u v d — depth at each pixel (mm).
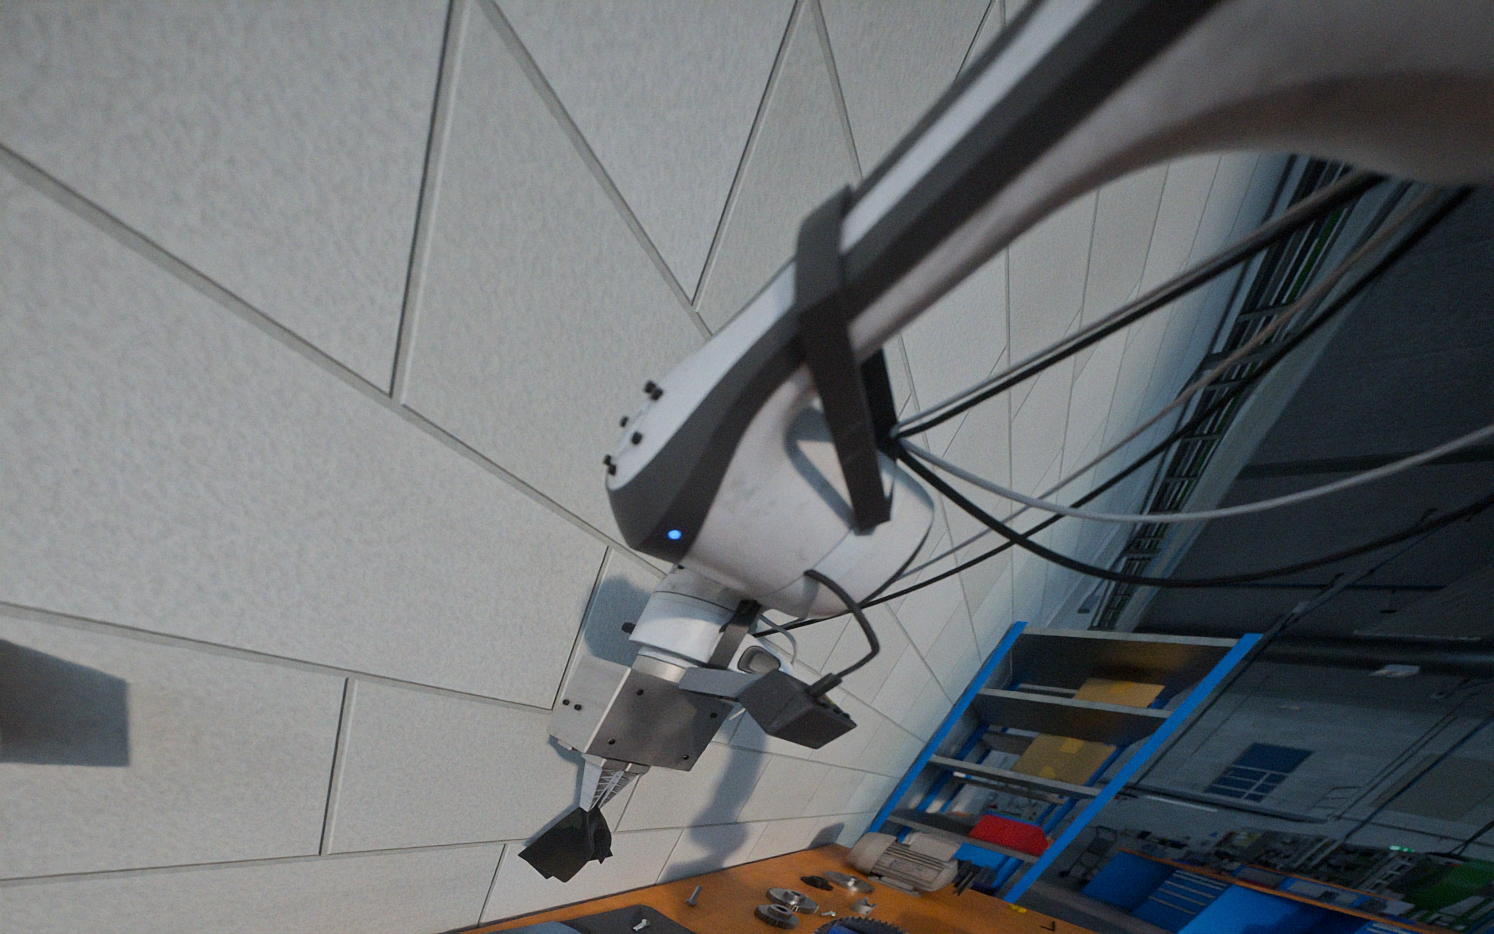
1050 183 122
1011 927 1157
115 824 298
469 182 246
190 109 187
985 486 239
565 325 309
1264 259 1166
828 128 349
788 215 365
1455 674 8211
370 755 383
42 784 266
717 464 203
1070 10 107
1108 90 108
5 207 174
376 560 312
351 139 215
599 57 252
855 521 233
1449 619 6327
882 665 1061
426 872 495
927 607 1046
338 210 224
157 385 217
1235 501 6155
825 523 231
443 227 249
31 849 278
